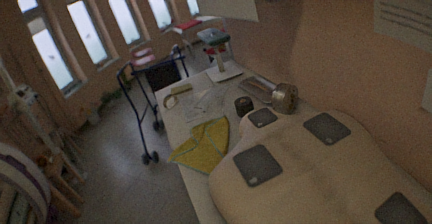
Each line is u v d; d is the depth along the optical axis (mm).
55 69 2764
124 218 1534
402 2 243
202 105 862
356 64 429
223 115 727
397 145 390
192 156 638
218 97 880
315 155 372
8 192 1012
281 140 432
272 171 367
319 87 604
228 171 402
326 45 496
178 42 4825
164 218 1458
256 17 486
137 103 3218
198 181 556
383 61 351
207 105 850
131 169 2000
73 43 2904
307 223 285
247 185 363
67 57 2969
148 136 2386
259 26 764
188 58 4304
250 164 395
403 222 223
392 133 396
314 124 428
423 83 274
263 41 792
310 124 432
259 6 694
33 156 1894
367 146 354
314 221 283
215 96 891
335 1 395
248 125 521
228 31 1063
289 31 614
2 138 1593
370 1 311
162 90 1110
